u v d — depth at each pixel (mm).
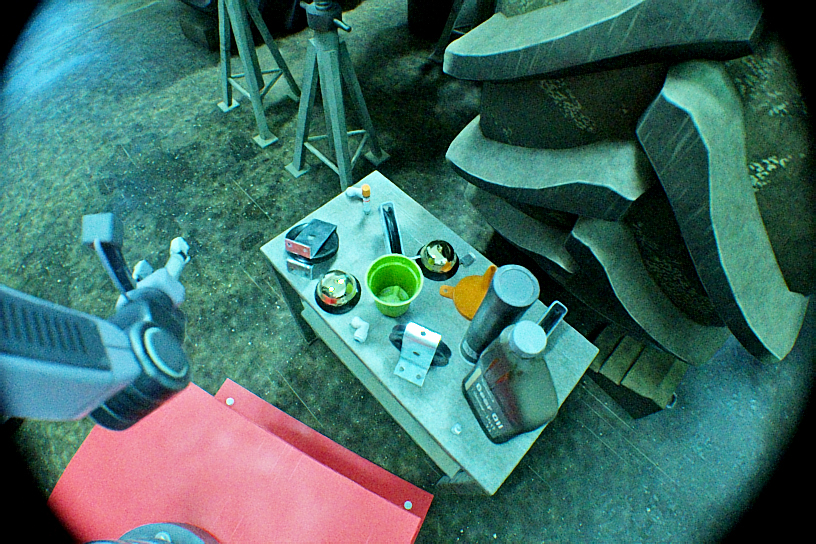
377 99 1797
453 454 548
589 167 510
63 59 1978
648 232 550
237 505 526
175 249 394
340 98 1106
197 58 1955
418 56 2024
